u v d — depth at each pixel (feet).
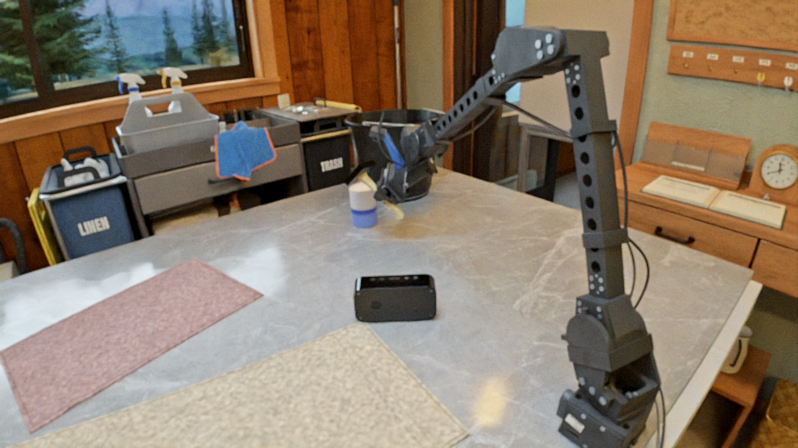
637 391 1.553
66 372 2.101
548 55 1.517
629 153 4.981
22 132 4.368
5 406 1.833
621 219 4.026
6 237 4.573
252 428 1.830
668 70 4.311
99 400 1.952
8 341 2.340
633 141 4.896
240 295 2.864
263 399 1.996
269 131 4.840
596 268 1.673
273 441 1.766
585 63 1.482
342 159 5.773
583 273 3.018
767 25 3.402
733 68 3.774
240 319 2.629
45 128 4.539
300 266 3.254
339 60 7.013
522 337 2.397
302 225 3.984
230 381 2.107
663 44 4.315
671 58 4.243
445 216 4.079
